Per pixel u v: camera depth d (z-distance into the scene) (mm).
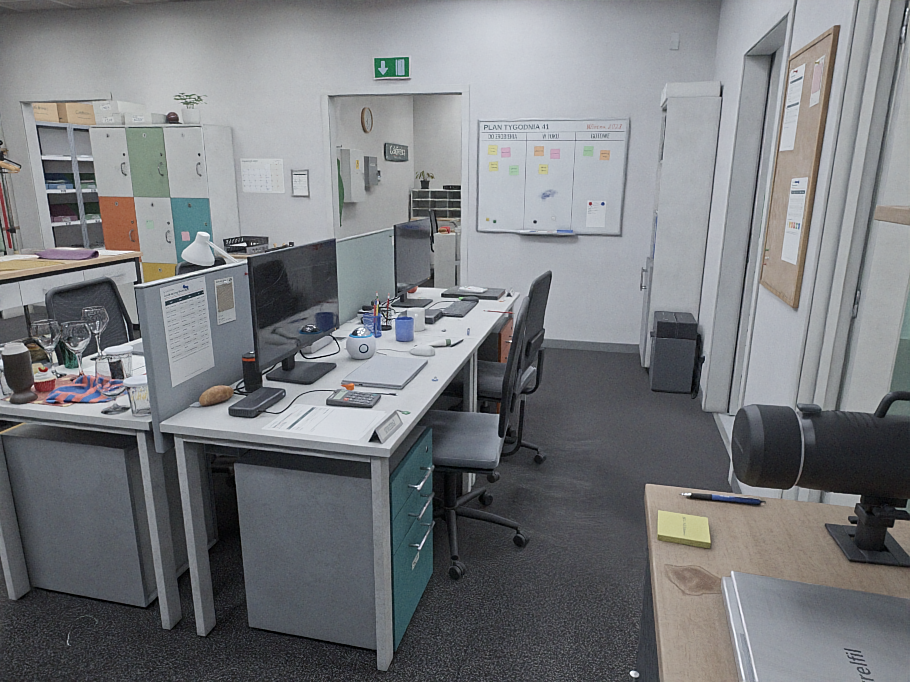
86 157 7884
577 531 2662
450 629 2082
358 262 3206
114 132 5461
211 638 2033
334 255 2458
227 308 2125
